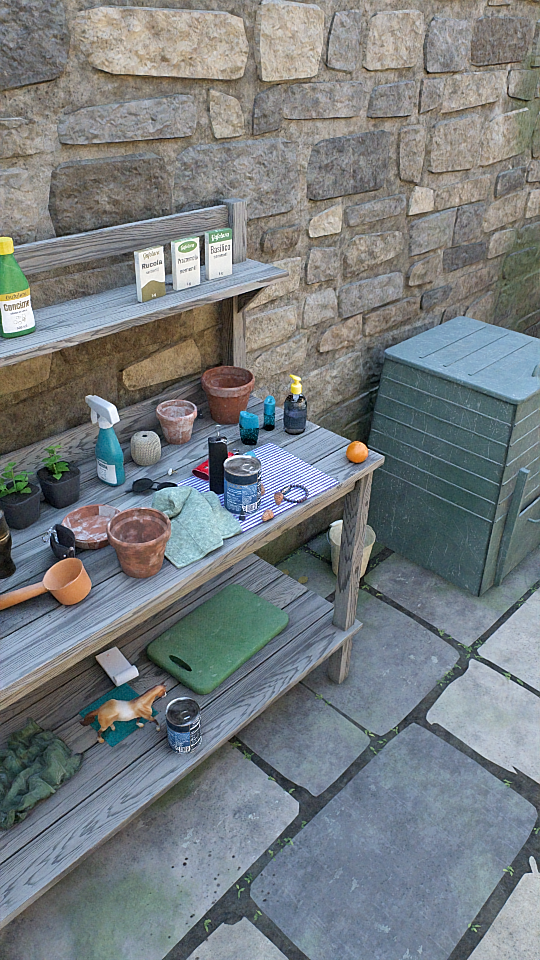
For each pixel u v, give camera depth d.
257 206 2.016
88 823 1.673
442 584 2.766
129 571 1.470
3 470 1.698
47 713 1.929
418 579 2.787
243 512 1.647
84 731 1.884
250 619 2.207
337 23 1.966
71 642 1.327
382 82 2.202
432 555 2.798
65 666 1.382
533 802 2.007
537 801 2.010
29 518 1.608
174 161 1.765
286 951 1.673
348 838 1.905
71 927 1.704
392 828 1.931
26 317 1.471
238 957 1.660
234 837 1.900
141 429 1.970
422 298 2.864
